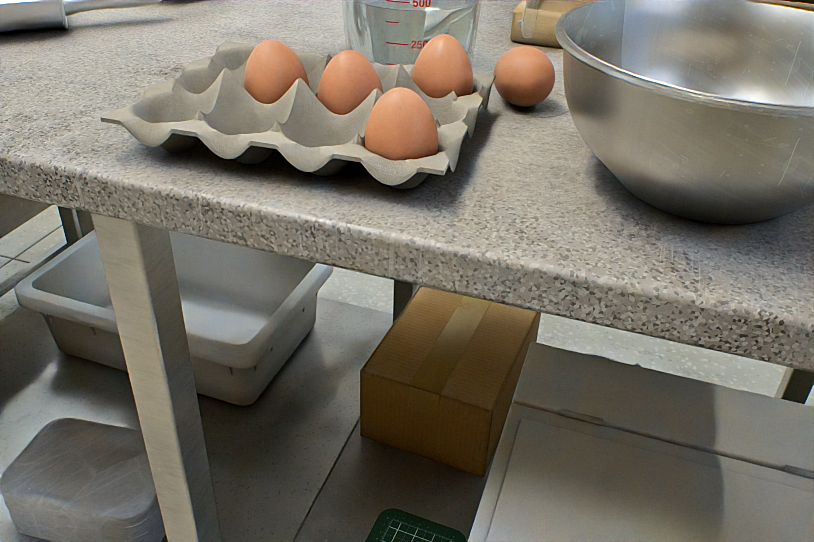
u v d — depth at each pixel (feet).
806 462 2.399
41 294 4.042
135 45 2.077
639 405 2.588
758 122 1.093
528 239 1.292
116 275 1.839
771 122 1.089
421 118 1.328
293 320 4.072
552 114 1.770
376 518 3.505
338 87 1.484
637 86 1.143
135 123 1.435
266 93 1.528
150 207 1.429
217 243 4.682
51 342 4.465
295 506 3.547
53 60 1.951
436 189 1.433
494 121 1.722
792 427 2.527
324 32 2.243
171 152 1.524
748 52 1.599
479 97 1.600
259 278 4.698
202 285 4.893
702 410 2.579
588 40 1.528
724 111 1.099
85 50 2.026
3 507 3.481
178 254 4.838
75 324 4.138
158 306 1.891
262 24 2.287
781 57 1.568
